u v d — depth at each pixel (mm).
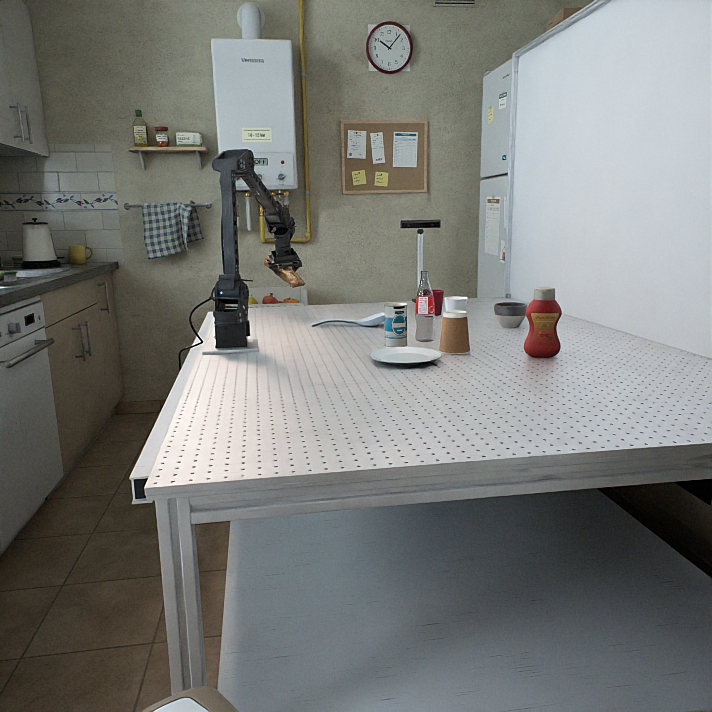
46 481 2392
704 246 1598
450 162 3662
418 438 1070
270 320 2334
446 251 3771
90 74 3328
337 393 1352
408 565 1628
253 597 1507
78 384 2858
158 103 3397
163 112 3410
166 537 930
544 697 1185
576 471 1014
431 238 3743
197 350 1841
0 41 2843
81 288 2973
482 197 3452
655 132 1766
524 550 1690
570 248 2261
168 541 932
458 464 967
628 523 1827
